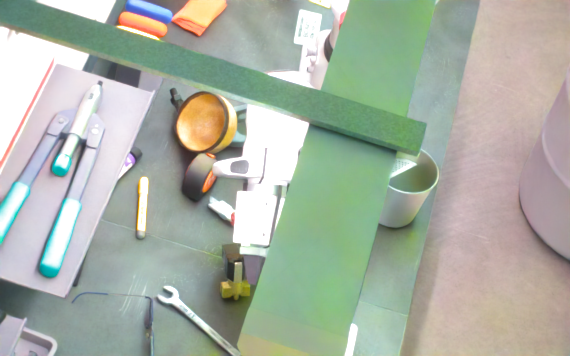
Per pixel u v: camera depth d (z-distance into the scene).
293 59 3.318
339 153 1.150
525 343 4.129
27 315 2.753
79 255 2.380
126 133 2.564
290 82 1.178
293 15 3.410
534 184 4.319
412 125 1.173
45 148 2.479
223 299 2.861
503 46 4.899
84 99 2.561
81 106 2.549
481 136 4.613
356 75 1.209
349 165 1.144
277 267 1.067
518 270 4.293
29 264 2.350
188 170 2.966
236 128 3.020
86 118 2.531
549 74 4.854
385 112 1.177
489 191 4.471
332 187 1.126
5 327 2.267
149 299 2.828
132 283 2.844
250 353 1.037
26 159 2.485
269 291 1.052
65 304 2.785
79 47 1.161
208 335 2.801
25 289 2.789
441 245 4.299
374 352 2.848
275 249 1.078
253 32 3.349
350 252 1.089
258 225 2.448
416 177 3.069
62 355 2.712
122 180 3.002
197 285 2.870
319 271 1.072
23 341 2.712
